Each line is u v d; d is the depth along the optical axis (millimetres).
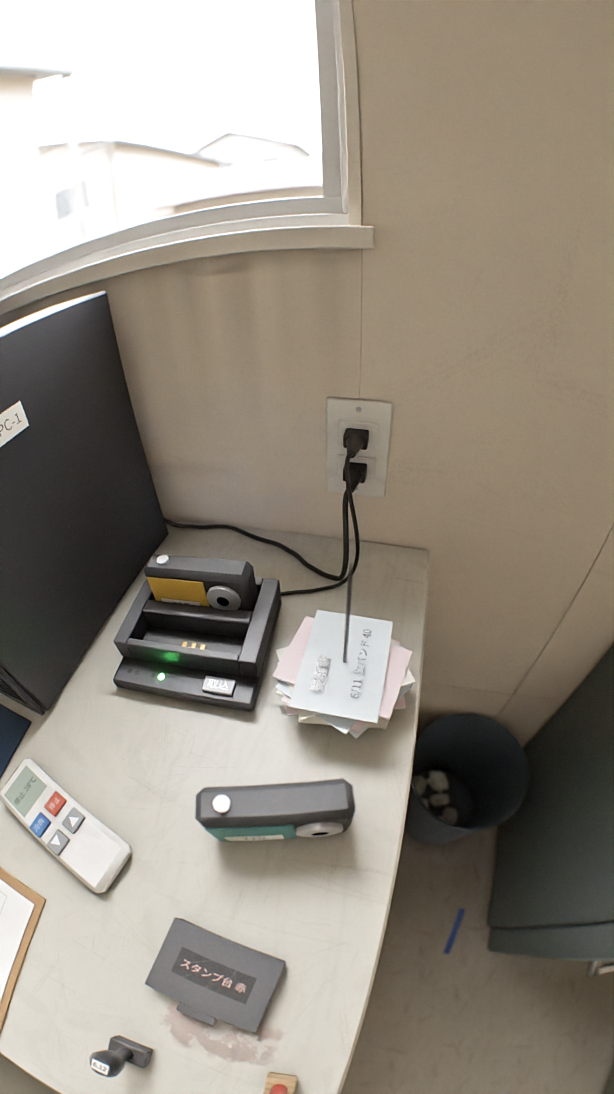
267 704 386
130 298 353
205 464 509
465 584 557
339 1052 177
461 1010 584
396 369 369
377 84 148
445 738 864
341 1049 179
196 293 344
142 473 464
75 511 370
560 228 215
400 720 370
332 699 333
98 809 313
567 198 189
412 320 327
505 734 769
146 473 472
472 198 222
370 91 156
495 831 889
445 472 442
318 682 340
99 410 364
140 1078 147
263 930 250
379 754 349
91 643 439
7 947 207
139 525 483
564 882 487
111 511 425
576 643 584
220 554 530
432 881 823
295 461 479
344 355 371
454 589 569
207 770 343
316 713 332
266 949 239
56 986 195
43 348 269
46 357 276
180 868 283
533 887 582
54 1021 170
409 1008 607
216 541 547
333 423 424
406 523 508
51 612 362
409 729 363
